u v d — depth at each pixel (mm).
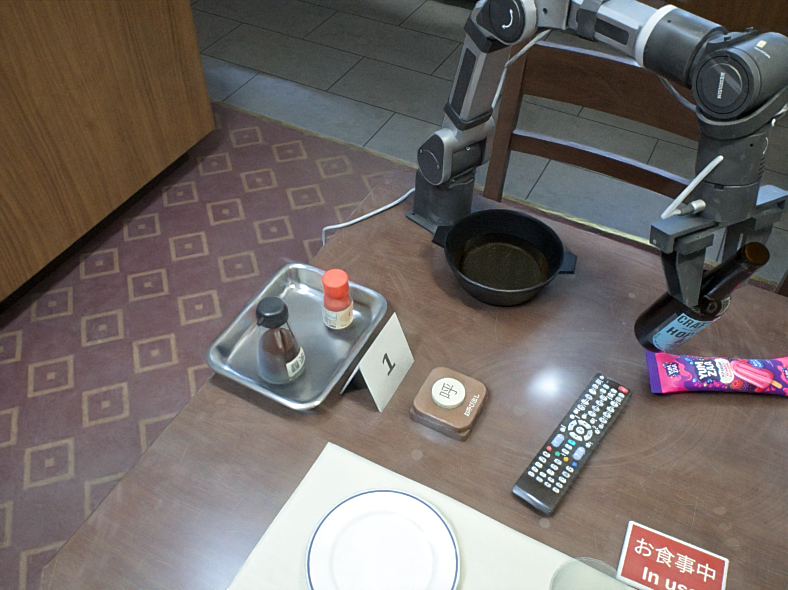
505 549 751
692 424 861
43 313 1914
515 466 818
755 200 653
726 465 824
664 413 871
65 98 1763
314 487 796
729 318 980
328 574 717
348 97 2671
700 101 618
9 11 1549
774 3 2672
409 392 886
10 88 1617
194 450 825
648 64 655
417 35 3011
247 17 3096
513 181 2340
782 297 1009
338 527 751
